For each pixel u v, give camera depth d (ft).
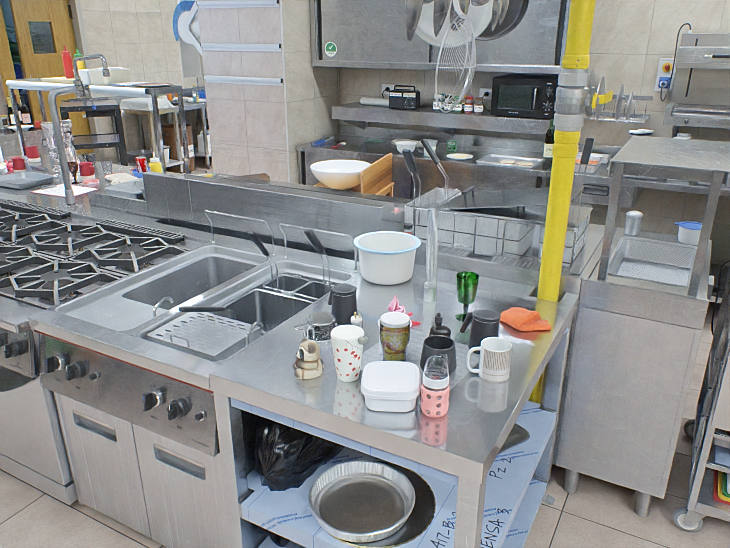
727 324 7.136
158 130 12.349
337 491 6.109
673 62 13.144
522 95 15.078
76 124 24.309
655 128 14.115
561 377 7.216
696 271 6.864
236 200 9.273
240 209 9.294
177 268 8.454
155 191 10.067
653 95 13.915
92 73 12.775
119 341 6.198
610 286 6.959
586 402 7.574
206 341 6.238
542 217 7.946
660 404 7.128
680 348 6.809
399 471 6.173
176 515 6.779
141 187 10.671
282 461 5.944
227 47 15.910
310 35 16.080
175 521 6.830
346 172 12.756
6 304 7.156
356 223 8.354
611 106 14.410
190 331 6.445
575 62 6.099
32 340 6.866
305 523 5.731
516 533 6.982
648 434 7.320
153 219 10.184
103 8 24.097
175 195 9.872
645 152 7.347
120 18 24.847
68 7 23.122
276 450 5.942
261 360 5.741
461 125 14.965
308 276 8.184
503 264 7.523
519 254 7.976
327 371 5.555
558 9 13.112
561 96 6.256
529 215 8.040
